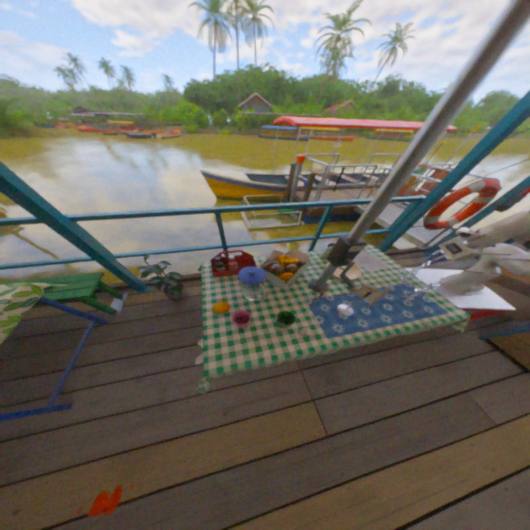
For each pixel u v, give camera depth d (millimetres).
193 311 1503
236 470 825
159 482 792
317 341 670
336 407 1019
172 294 1469
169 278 1247
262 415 983
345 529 713
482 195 1502
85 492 765
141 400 1018
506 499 782
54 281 1218
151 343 1279
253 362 605
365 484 803
